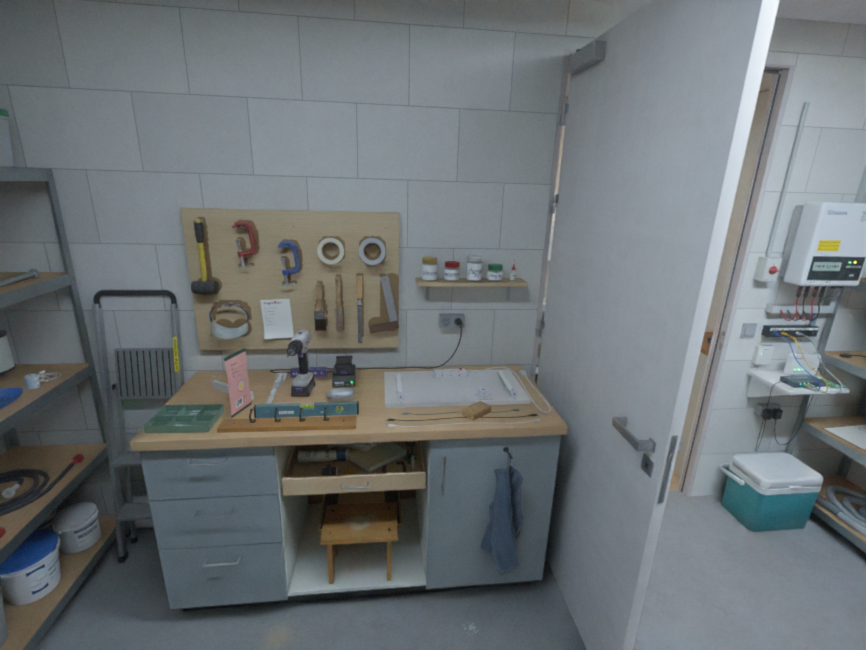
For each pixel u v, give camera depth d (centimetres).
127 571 211.4
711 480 273.4
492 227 210.3
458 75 188.9
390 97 188.4
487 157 200.4
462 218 207.4
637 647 183.8
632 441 138.0
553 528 215.6
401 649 180.1
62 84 173.6
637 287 143.8
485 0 181.7
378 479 179.1
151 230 193.3
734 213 365.3
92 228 190.3
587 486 179.7
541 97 195.4
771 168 217.5
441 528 186.3
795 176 220.2
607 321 162.9
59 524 201.6
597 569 171.9
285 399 189.3
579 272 185.5
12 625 172.3
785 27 198.5
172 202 190.9
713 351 250.7
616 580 158.0
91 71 173.4
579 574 187.6
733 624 194.8
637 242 143.6
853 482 274.8
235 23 174.2
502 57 188.8
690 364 122.3
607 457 163.7
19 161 179.7
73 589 190.8
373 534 189.8
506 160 201.8
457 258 212.8
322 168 193.8
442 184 201.7
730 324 241.4
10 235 187.5
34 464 199.9
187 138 184.2
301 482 175.4
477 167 201.2
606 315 163.6
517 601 202.4
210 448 160.5
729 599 206.7
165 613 191.8
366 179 197.2
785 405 262.6
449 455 175.9
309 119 187.4
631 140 146.6
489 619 193.6
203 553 176.4
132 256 195.6
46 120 176.6
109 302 200.3
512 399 191.7
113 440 207.7
